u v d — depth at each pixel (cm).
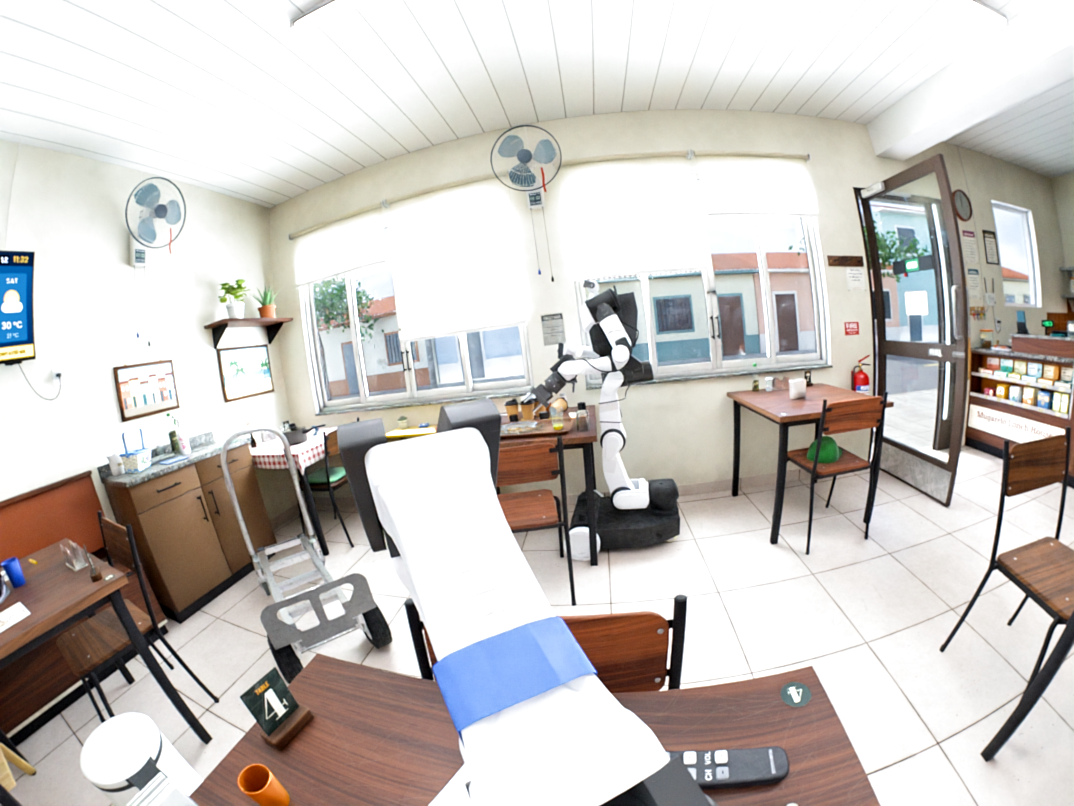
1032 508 93.7
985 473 149.3
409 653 138.5
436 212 251.6
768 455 242.9
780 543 172.7
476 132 236.8
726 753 26.7
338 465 308.4
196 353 211.7
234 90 123.5
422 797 27.7
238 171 202.1
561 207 240.5
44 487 93.9
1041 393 112.6
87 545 112.0
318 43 114.6
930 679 59.8
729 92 180.1
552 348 259.0
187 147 150.2
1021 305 163.2
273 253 286.5
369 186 260.7
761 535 185.7
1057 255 128.2
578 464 269.9
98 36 48.1
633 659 48.9
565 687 10.3
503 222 245.1
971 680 48.5
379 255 264.6
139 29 58.5
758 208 210.5
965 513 126.0
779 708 31.4
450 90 180.0
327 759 31.6
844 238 202.8
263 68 117.3
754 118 199.5
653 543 196.9
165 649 117.0
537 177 233.7
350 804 25.6
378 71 148.5
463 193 245.8
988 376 167.3
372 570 209.0
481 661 10.8
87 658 57.2
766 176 204.2
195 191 196.5
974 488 141.6
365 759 32.5
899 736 49.4
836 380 223.0
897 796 33.4
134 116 102.0
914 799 29.5
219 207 222.4
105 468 135.2
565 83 183.5
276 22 92.2
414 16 113.7
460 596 12.9
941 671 59.5
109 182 126.1
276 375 295.9
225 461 162.3
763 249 223.0
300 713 36.9
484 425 21.1
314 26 99.8
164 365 183.0
